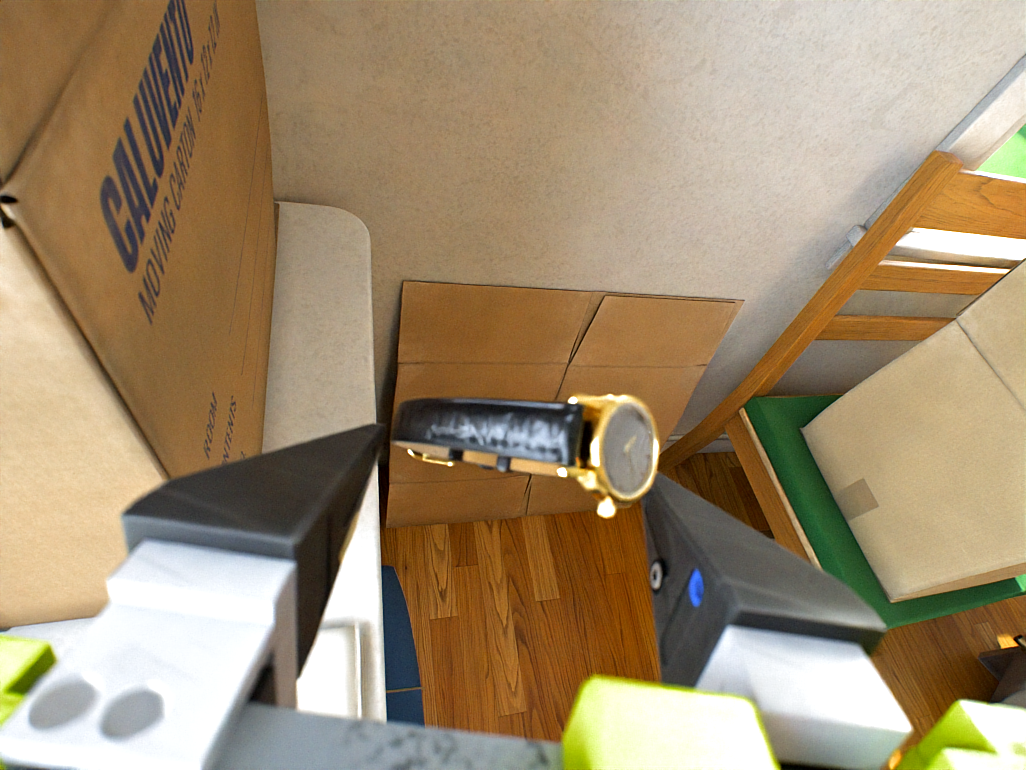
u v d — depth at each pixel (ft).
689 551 0.340
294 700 0.307
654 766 0.191
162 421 0.619
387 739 0.224
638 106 1.960
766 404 3.172
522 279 2.624
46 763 0.193
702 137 2.118
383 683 1.144
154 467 0.633
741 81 1.946
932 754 0.271
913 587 2.508
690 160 2.201
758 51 1.862
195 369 0.762
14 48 0.330
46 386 0.471
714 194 2.376
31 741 0.189
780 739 0.247
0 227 0.339
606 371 3.200
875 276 2.652
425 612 3.507
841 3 1.770
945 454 2.353
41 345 0.429
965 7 1.851
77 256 0.412
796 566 0.328
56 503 0.656
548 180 2.165
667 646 0.354
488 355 2.895
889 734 0.244
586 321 2.906
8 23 0.321
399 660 3.035
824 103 2.081
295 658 0.294
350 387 1.520
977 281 2.901
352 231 1.868
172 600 0.242
